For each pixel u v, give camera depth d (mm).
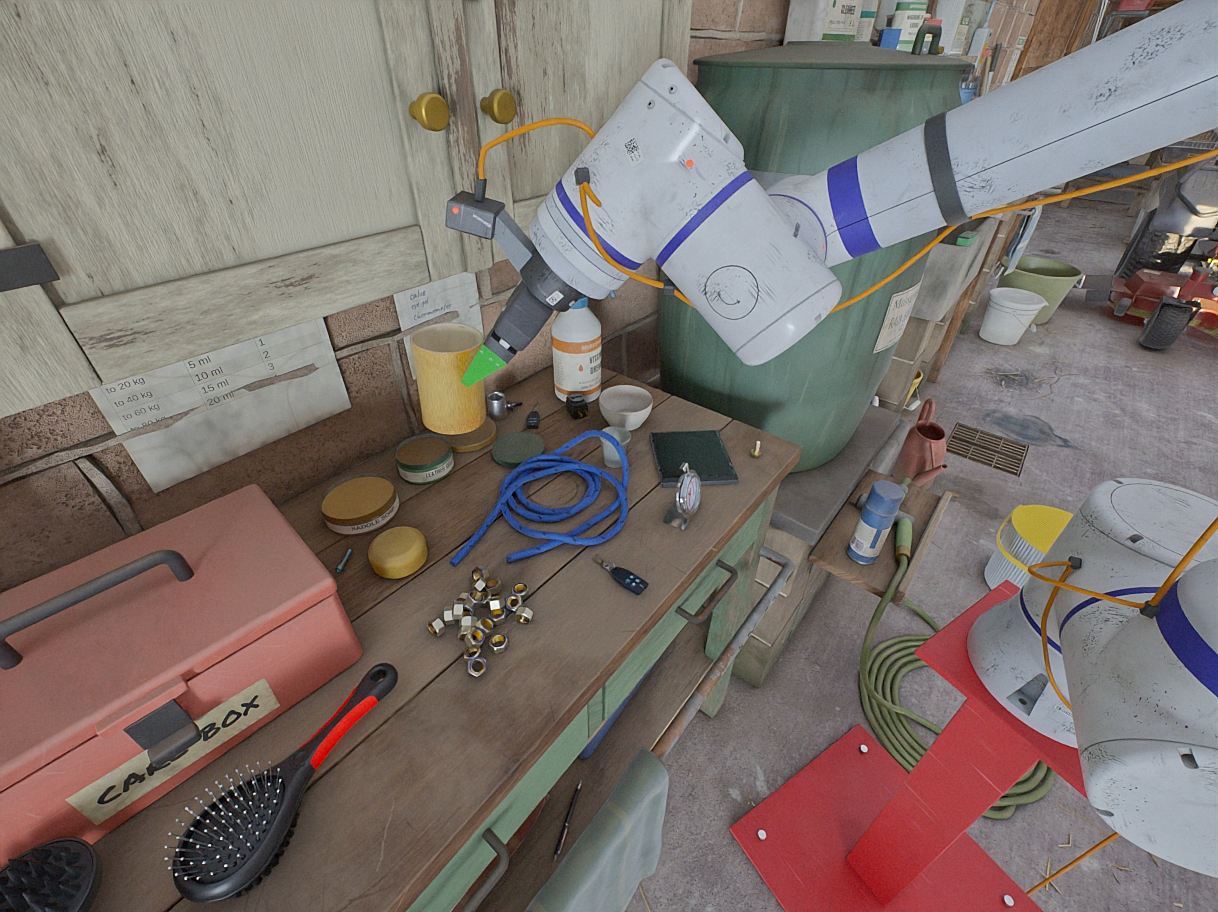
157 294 402
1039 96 388
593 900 744
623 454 850
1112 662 472
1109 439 2509
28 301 352
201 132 392
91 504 647
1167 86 351
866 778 1318
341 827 484
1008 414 2677
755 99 869
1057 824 1252
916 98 832
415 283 565
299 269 472
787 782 1309
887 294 989
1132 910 1127
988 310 3311
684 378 1203
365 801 501
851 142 839
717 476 874
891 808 1007
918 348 2199
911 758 1353
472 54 519
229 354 693
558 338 993
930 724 1422
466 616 641
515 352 503
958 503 2145
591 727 719
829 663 1579
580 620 662
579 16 604
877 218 466
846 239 488
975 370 3047
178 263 410
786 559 1078
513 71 567
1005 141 402
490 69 539
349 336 818
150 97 365
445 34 483
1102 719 458
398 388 920
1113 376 3001
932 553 1929
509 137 447
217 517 607
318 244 483
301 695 572
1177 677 413
